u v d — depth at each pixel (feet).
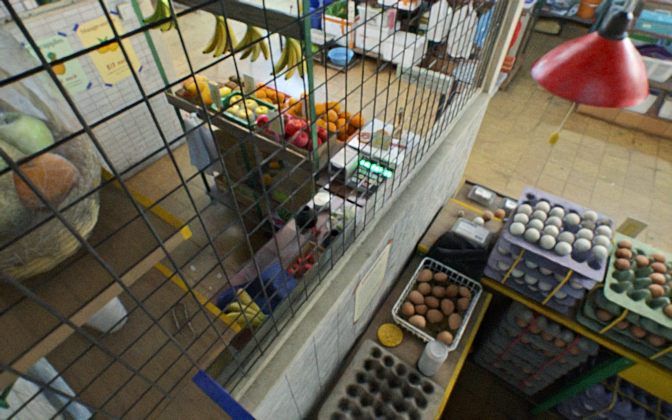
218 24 5.100
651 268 3.741
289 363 2.446
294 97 6.792
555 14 15.371
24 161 0.782
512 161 10.248
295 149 5.652
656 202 9.122
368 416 3.546
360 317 3.863
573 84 3.079
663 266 3.736
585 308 3.940
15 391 1.889
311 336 2.583
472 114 4.463
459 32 11.772
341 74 13.794
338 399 3.674
